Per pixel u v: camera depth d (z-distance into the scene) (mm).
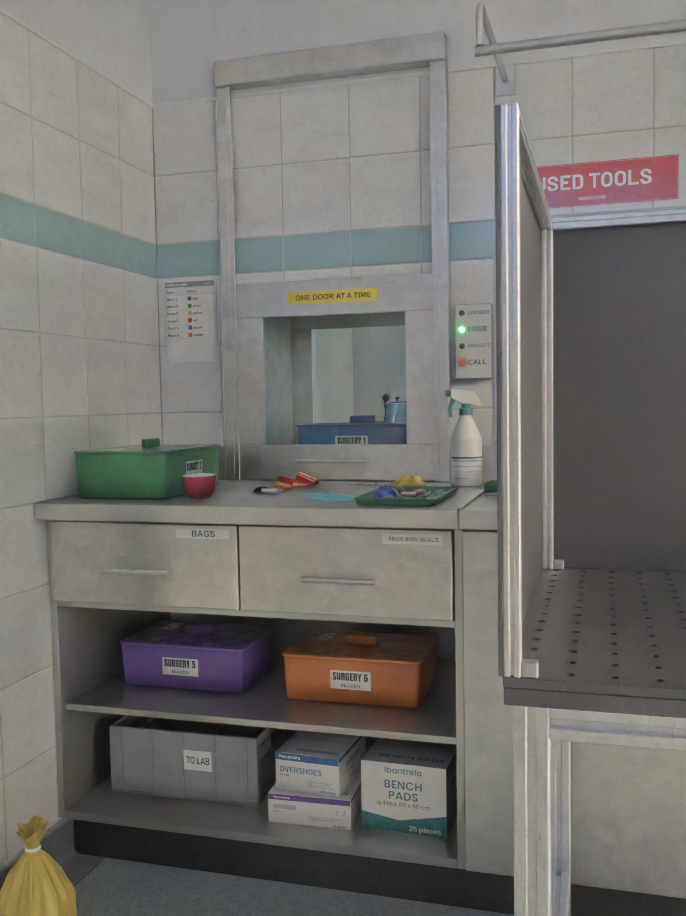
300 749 2180
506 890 1999
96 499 2203
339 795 2123
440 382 2472
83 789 2317
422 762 2089
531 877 1107
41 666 2176
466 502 1948
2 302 2034
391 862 2070
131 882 2162
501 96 2414
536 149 2398
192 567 2076
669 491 1701
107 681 2411
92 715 2357
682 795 1806
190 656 2313
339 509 1935
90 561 2150
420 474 2514
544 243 1715
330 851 2045
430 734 1988
